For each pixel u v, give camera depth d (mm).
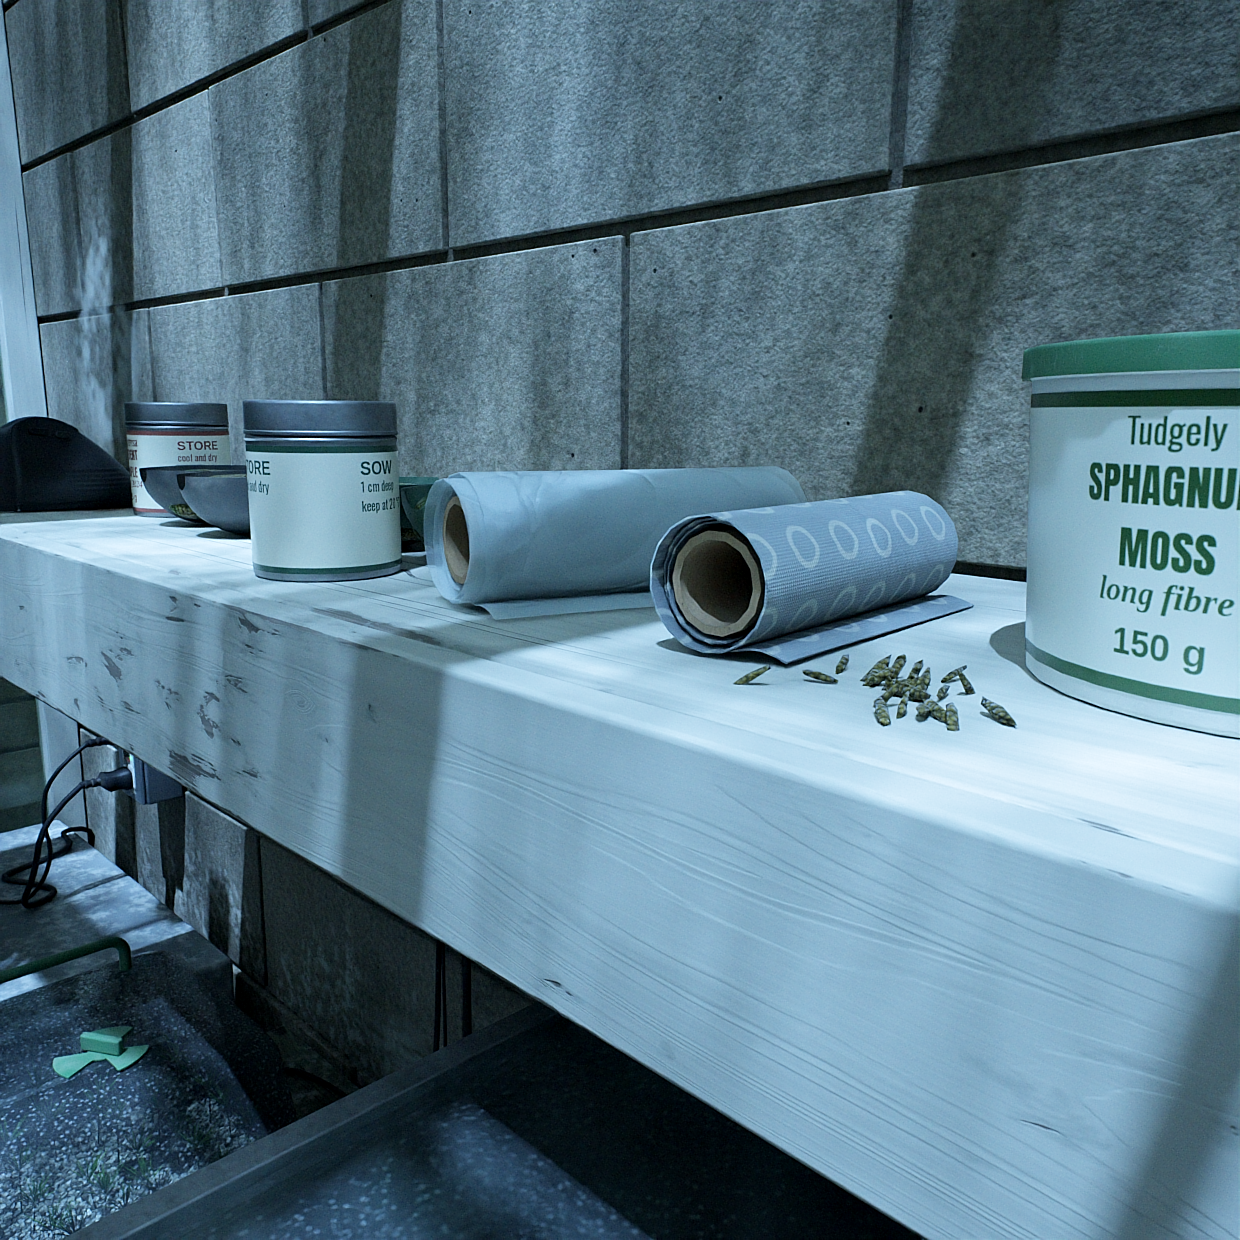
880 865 232
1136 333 481
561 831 310
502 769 327
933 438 558
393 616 425
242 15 1008
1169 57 459
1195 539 268
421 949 1001
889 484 580
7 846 1491
